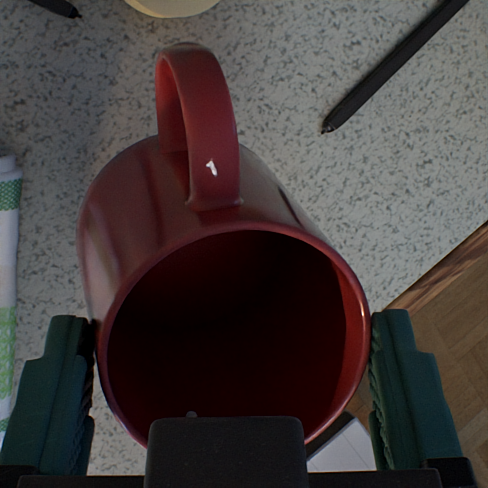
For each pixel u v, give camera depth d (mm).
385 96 464
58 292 430
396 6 456
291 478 181
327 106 455
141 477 212
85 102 417
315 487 209
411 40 455
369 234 476
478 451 1486
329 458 603
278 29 439
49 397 251
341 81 454
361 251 477
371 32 454
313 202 463
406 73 465
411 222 483
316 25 444
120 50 417
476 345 1441
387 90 463
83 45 411
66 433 241
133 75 421
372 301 485
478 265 1412
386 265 483
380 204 475
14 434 239
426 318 1400
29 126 411
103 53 415
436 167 481
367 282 481
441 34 467
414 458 230
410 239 485
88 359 286
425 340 1408
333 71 452
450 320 1415
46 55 407
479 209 495
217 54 432
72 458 256
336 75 453
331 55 450
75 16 402
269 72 442
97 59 414
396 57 454
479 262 1411
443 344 1420
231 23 431
